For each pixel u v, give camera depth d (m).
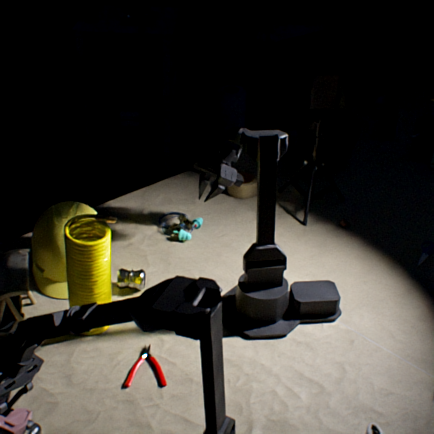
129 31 2.971
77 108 3.689
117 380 1.395
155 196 2.087
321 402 1.361
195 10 3.642
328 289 1.606
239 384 1.398
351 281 1.730
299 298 1.571
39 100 3.495
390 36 4.581
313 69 1.845
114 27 3.008
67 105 3.634
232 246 1.855
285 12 4.134
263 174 1.454
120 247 1.833
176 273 1.737
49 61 3.442
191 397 1.360
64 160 3.770
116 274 1.724
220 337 0.976
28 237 1.859
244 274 1.566
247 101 4.038
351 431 1.296
